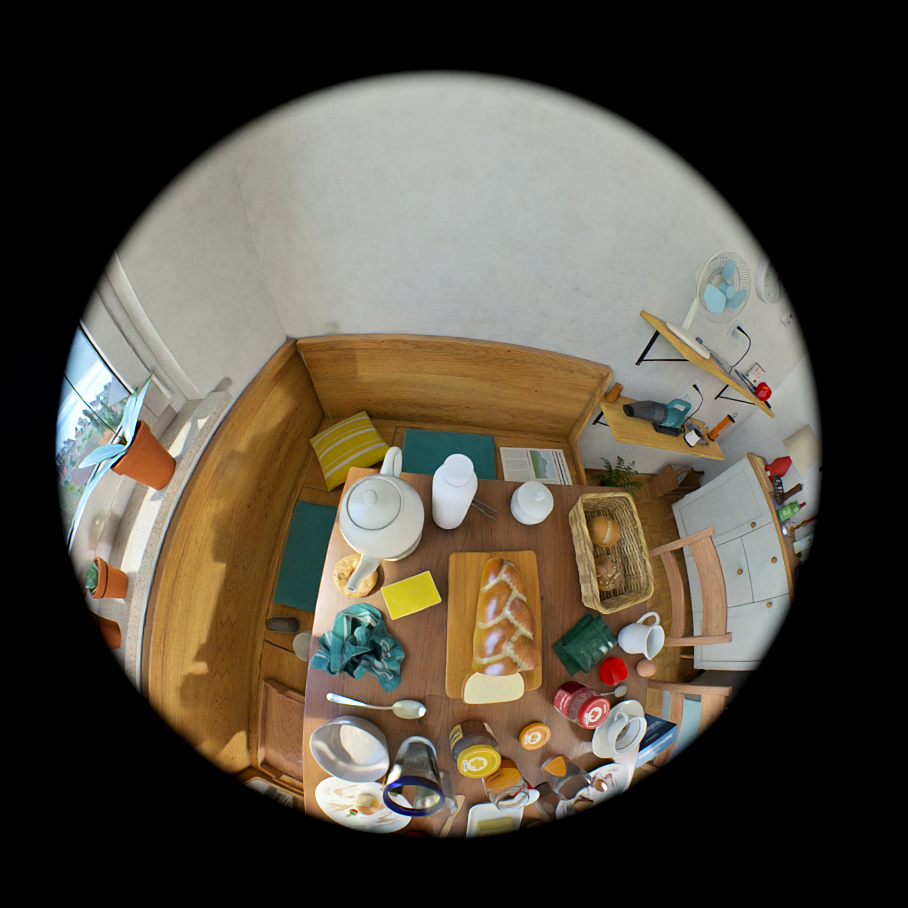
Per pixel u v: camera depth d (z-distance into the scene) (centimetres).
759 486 45.2
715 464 96.8
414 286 59.0
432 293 60.7
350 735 20.9
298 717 34.5
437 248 48.5
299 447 85.6
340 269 53.2
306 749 17.0
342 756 17.1
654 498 129.1
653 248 32.5
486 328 69.6
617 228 32.5
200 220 18.8
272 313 61.2
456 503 33.2
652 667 22.9
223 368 46.6
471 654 31.9
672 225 23.7
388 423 102.2
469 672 29.7
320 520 71.9
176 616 24.5
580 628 34.0
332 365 81.4
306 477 85.1
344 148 22.0
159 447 25.3
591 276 47.3
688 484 118.7
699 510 86.9
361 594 36.9
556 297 56.1
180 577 29.5
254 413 60.0
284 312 64.1
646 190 19.4
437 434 94.6
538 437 101.2
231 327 45.3
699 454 68.2
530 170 26.4
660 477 125.4
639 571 40.4
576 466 92.3
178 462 30.5
